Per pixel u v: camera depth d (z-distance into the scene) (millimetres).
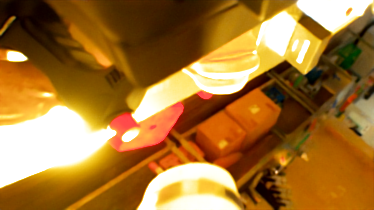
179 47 135
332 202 3378
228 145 2262
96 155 1796
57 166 1610
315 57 784
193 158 2273
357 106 6735
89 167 1831
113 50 127
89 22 122
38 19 251
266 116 2526
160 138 1342
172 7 106
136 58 119
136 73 128
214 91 465
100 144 1748
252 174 2197
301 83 4103
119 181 1912
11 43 247
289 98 4279
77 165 1727
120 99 224
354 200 3501
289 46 802
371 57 5900
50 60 238
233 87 488
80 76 230
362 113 6582
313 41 733
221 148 2224
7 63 251
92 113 226
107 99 222
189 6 113
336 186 3542
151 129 1225
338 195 3468
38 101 256
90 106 226
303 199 3272
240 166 3271
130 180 2026
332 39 4392
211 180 183
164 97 505
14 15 245
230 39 165
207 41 149
